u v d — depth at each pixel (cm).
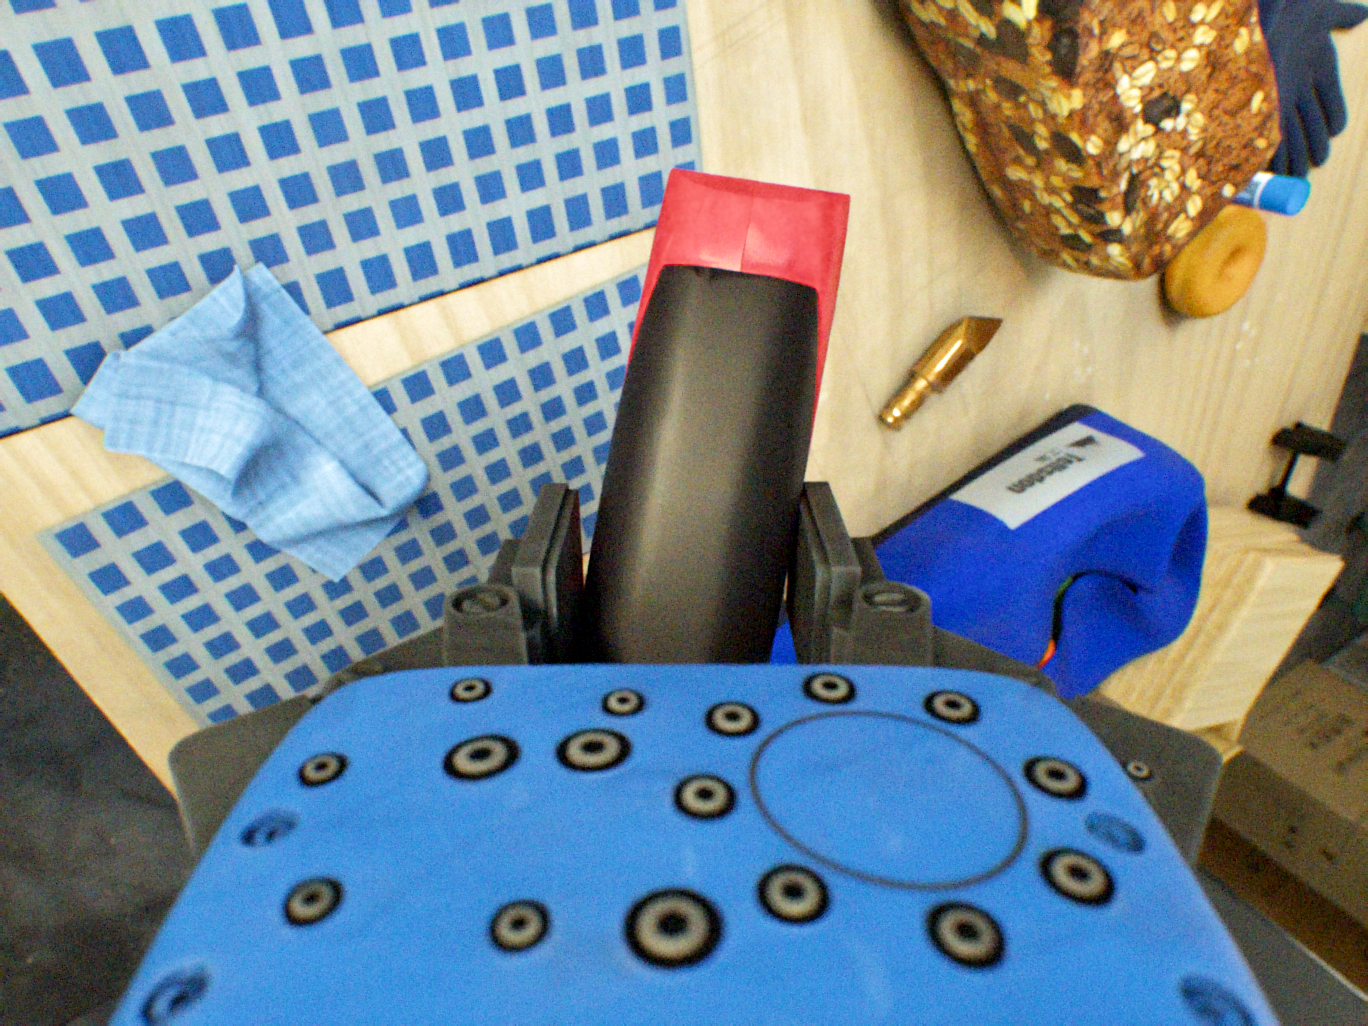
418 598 53.1
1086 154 47.2
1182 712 91.7
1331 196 82.4
